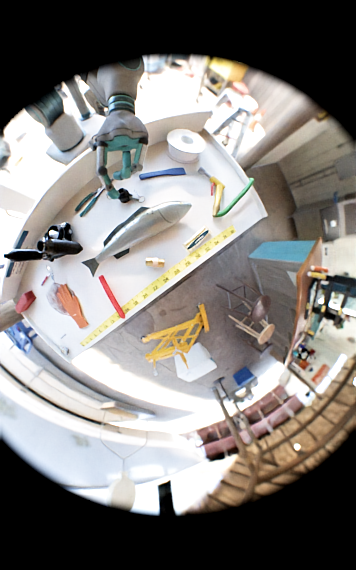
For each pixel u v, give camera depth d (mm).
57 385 1017
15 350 675
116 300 384
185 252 389
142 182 292
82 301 370
